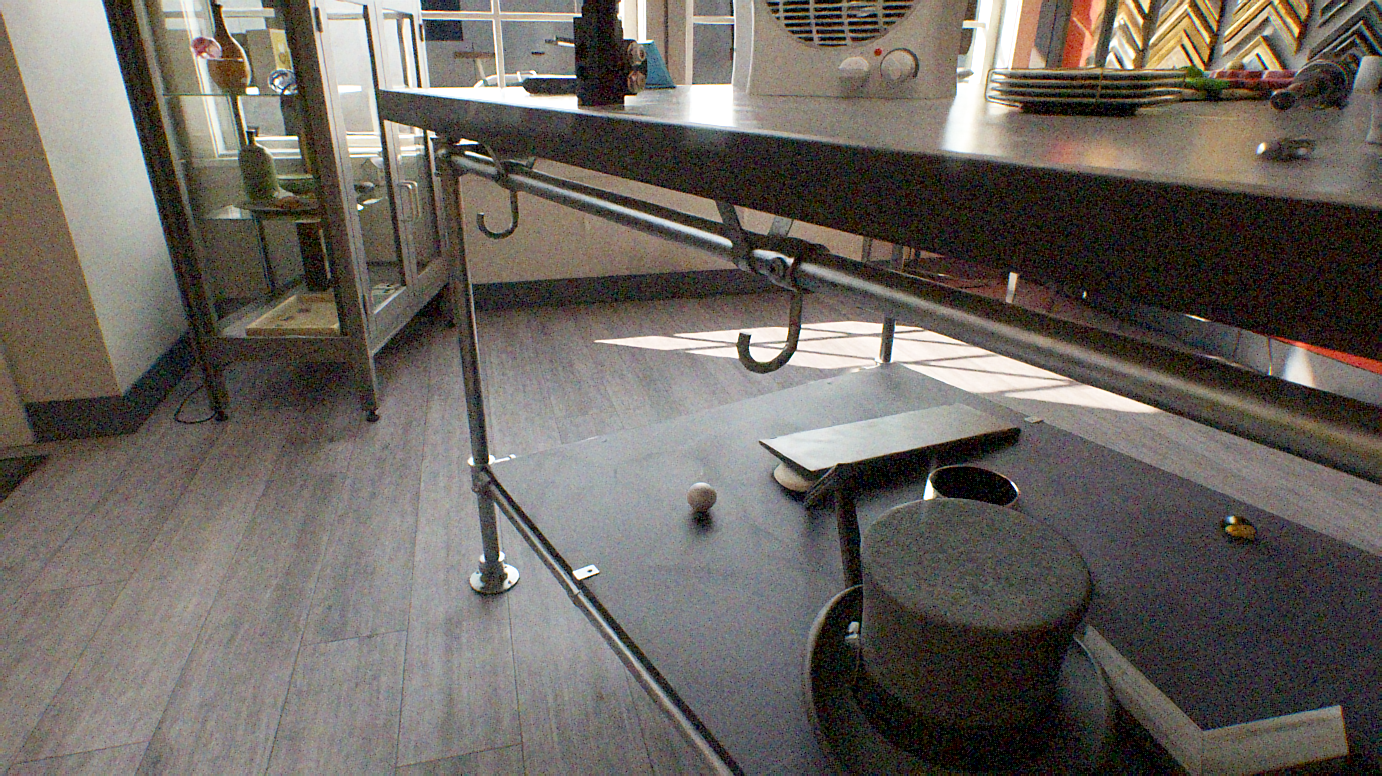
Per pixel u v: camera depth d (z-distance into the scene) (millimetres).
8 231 1678
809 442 1260
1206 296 237
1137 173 255
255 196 1986
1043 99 555
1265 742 717
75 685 1137
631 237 2889
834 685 780
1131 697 767
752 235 528
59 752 1027
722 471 1235
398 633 1243
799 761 722
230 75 1826
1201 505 1145
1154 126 454
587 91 641
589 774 998
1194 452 1835
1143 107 566
